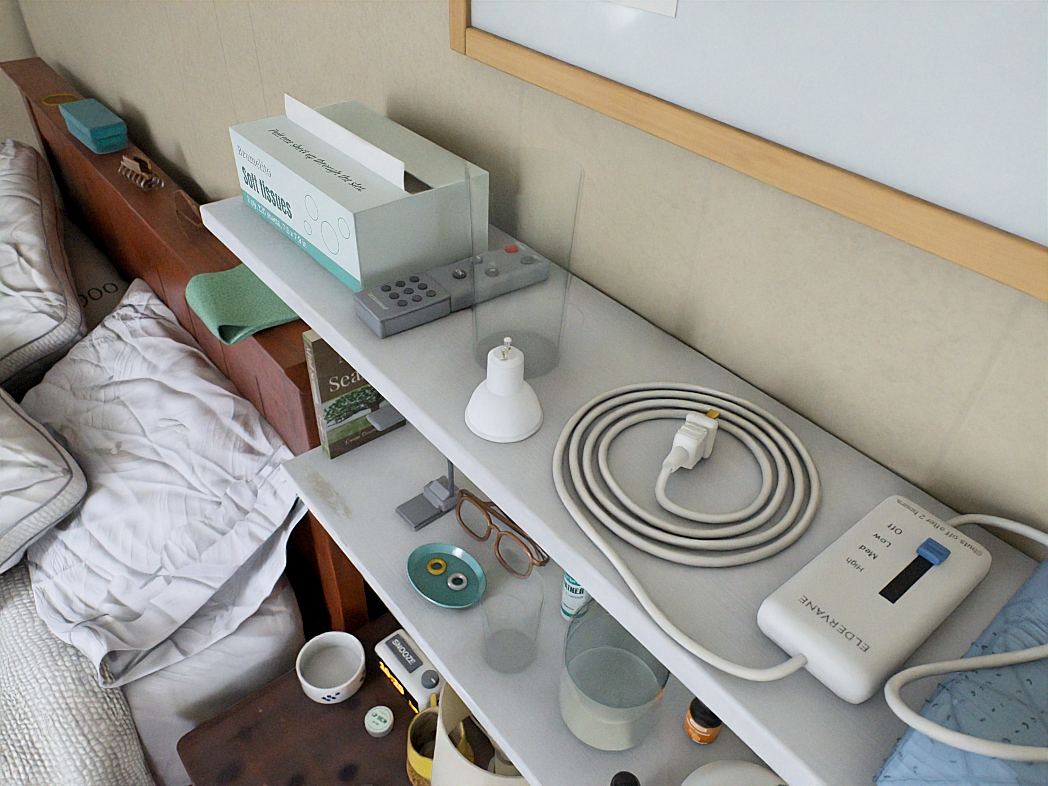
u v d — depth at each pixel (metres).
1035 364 0.384
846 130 0.404
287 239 0.664
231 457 1.225
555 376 0.530
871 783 0.323
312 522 1.230
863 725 0.343
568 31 0.529
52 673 1.124
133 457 1.275
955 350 0.413
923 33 0.358
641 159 0.534
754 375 0.530
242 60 1.005
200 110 1.208
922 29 0.357
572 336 0.567
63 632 1.162
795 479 0.455
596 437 0.477
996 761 0.290
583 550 0.414
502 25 0.579
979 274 0.388
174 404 1.310
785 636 0.360
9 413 1.251
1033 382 0.388
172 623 1.210
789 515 0.431
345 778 1.141
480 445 0.474
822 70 0.402
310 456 0.946
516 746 0.677
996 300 0.387
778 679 0.359
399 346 0.550
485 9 0.587
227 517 1.219
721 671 0.361
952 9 0.345
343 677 1.258
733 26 0.431
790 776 0.336
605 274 0.610
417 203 0.586
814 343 0.482
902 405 0.450
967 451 0.430
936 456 0.446
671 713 0.706
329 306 0.587
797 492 0.446
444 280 0.587
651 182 0.535
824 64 0.400
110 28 1.421
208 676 1.239
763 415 0.501
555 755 0.672
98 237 1.858
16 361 1.485
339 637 1.285
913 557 0.388
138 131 1.547
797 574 0.381
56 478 1.191
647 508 0.439
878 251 0.425
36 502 1.174
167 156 1.453
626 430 0.489
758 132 0.445
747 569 0.408
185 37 1.136
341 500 0.892
